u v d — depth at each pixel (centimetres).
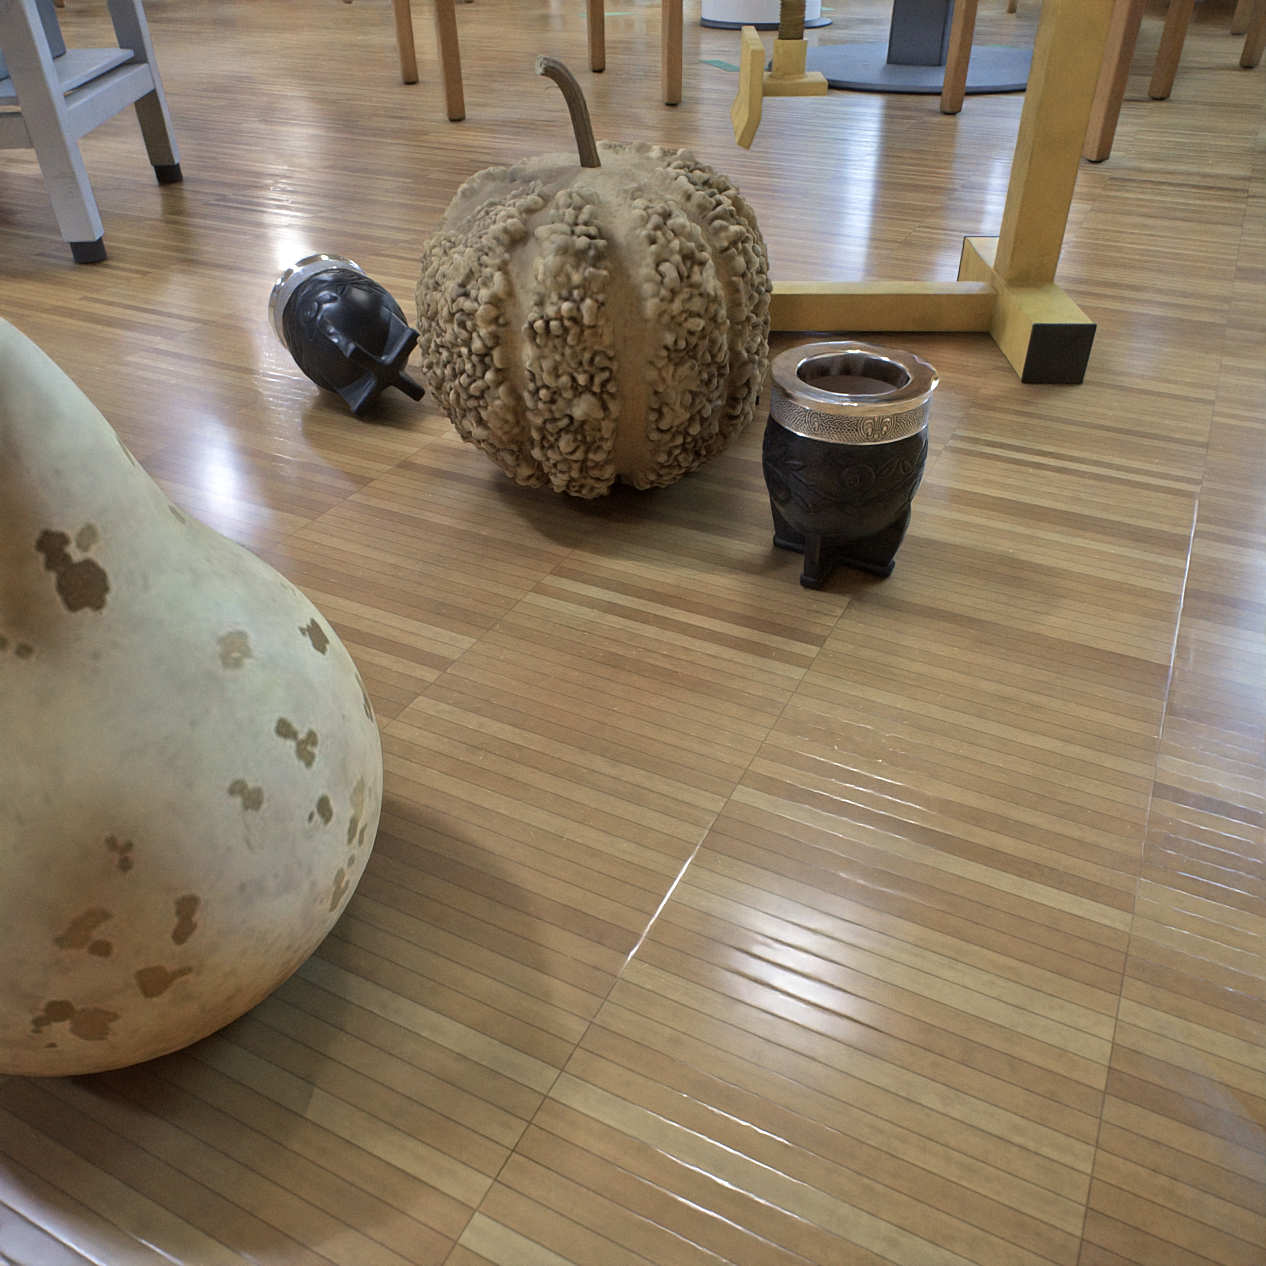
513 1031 35.6
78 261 106.4
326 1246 30.1
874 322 87.9
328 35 258.4
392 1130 32.8
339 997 36.7
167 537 30.1
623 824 43.3
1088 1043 35.1
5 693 26.9
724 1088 33.9
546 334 54.1
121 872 27.5
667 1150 32.2
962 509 64.5
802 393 51.0
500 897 40.3
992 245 94.1
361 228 116.8
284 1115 33.2
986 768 45.9
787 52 76.7
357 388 74.6
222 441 73.0
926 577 58.3
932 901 40.0
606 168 57.8
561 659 52.4
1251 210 120.5
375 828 35.9
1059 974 37.3
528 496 66.2
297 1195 31.2
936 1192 31.2
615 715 48.9
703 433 59.5
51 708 27.2
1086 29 74.6
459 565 59.7
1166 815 43.5
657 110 173.8
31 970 27.2
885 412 50.4
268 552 60.9
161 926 28.2
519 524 63.4
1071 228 115.0
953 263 105.0
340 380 74.8
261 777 29.9
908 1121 32.9
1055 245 83.4
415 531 62.8
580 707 49.4
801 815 43.7
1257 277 100.8
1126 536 61.8
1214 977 37.2
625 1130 32.8
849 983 37.1
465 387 58.0
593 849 42.2
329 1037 35.5
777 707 49.3
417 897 40.3
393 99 184.0
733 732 47.9
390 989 37.0
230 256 108.5
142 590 28.9
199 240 113.3
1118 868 41.2
